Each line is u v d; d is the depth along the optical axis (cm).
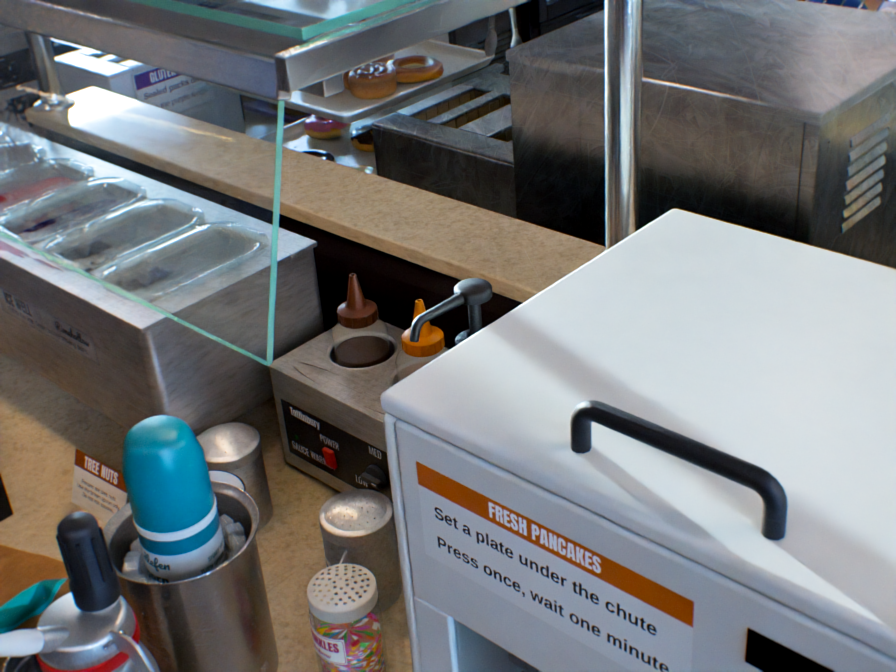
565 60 130.3
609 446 66.1
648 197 130.0
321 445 122.7
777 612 56.8
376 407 114.9
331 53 75.3
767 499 57.5
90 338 120.6
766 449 64.9
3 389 148.3
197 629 94.1
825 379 70.4
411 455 72.7
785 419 67.2
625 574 63.4
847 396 68.7
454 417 69.6
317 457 124.4
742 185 121.0
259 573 98.2
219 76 78.4
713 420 67.5
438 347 115.4
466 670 88.2
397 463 74.5
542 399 70.6
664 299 80.0
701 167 123.5
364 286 137.7
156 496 90.3
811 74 121.0
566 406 69.8
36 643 76.8
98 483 124.0
